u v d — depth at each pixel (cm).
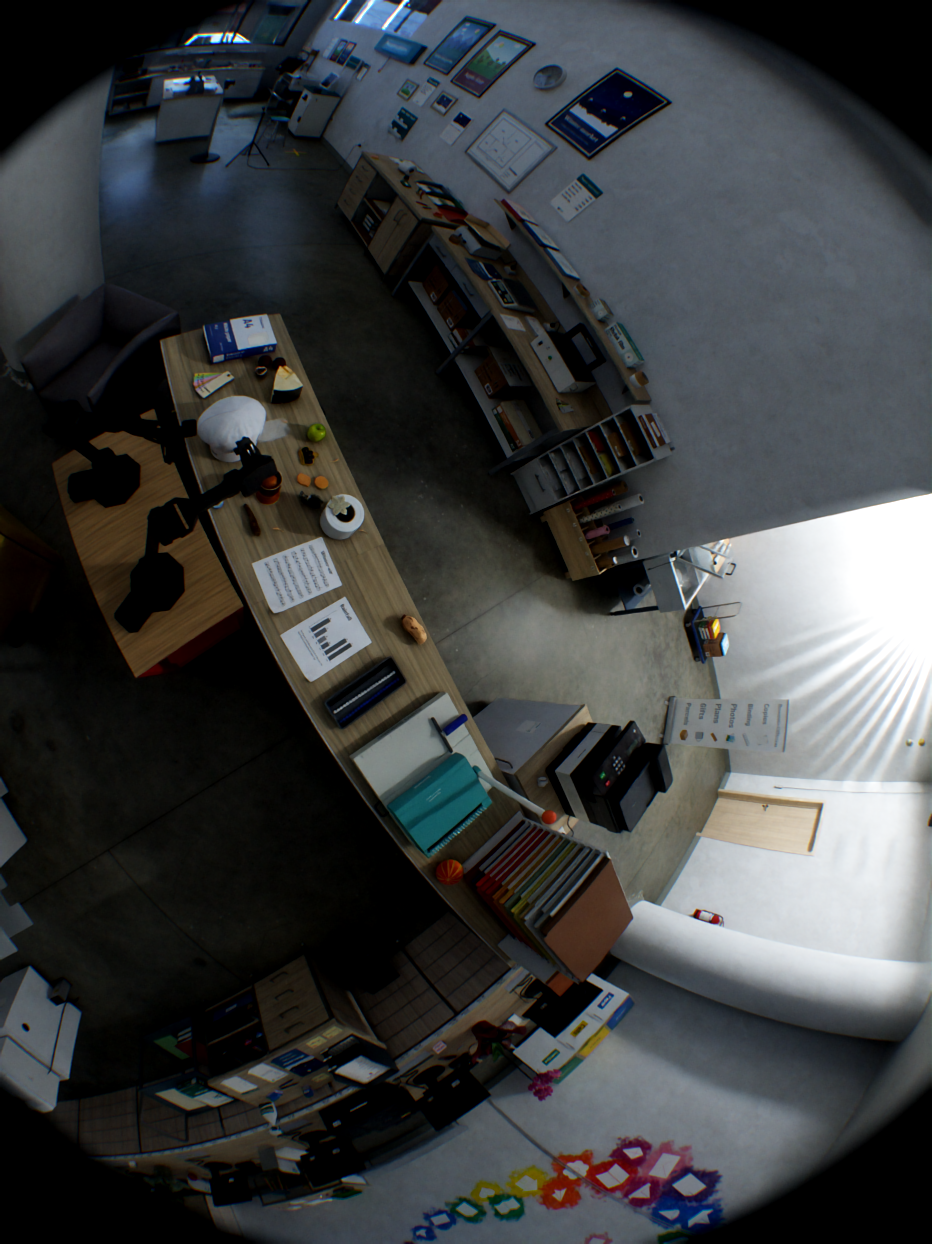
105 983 85.2
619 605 391.8
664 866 429.0
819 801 380.9
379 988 169.8
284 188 199.1
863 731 333.7
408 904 224.8
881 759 310.5
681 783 457.5
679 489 247.1
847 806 333.5
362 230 240.3
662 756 164.0
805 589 361.4
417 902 228.8
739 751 537.3
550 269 213.8
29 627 111.7
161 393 163.3
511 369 265.9
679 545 269.1
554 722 206.7
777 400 158.8
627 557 299.3
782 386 151.1
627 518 286.2
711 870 412.4
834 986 111.3
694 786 485.0
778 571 384.6
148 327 104.4
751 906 316.1
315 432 131.2
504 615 299.1
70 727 125.1
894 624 265.4
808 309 107.4
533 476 303.2
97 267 79.6
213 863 160.5
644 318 192.8
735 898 344.0
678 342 186.8
